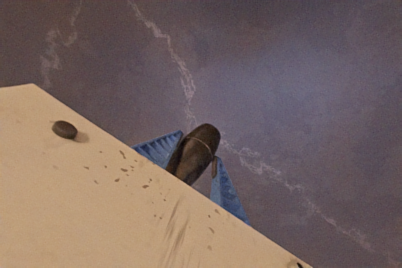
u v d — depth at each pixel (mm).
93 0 280
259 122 309
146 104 333
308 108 287
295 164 328
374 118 276
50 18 302
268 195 364
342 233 369
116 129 366
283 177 343
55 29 308
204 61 287
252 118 309
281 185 350
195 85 304
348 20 236
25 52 334
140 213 59
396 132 278
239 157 342
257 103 298
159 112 335
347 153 304
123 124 358
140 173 73
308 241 392
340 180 325
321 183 334
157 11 271
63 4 290
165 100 323
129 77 318
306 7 239
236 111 309
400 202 321
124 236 51
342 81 265
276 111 298
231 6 253
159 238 57
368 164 305
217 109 313
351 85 265
